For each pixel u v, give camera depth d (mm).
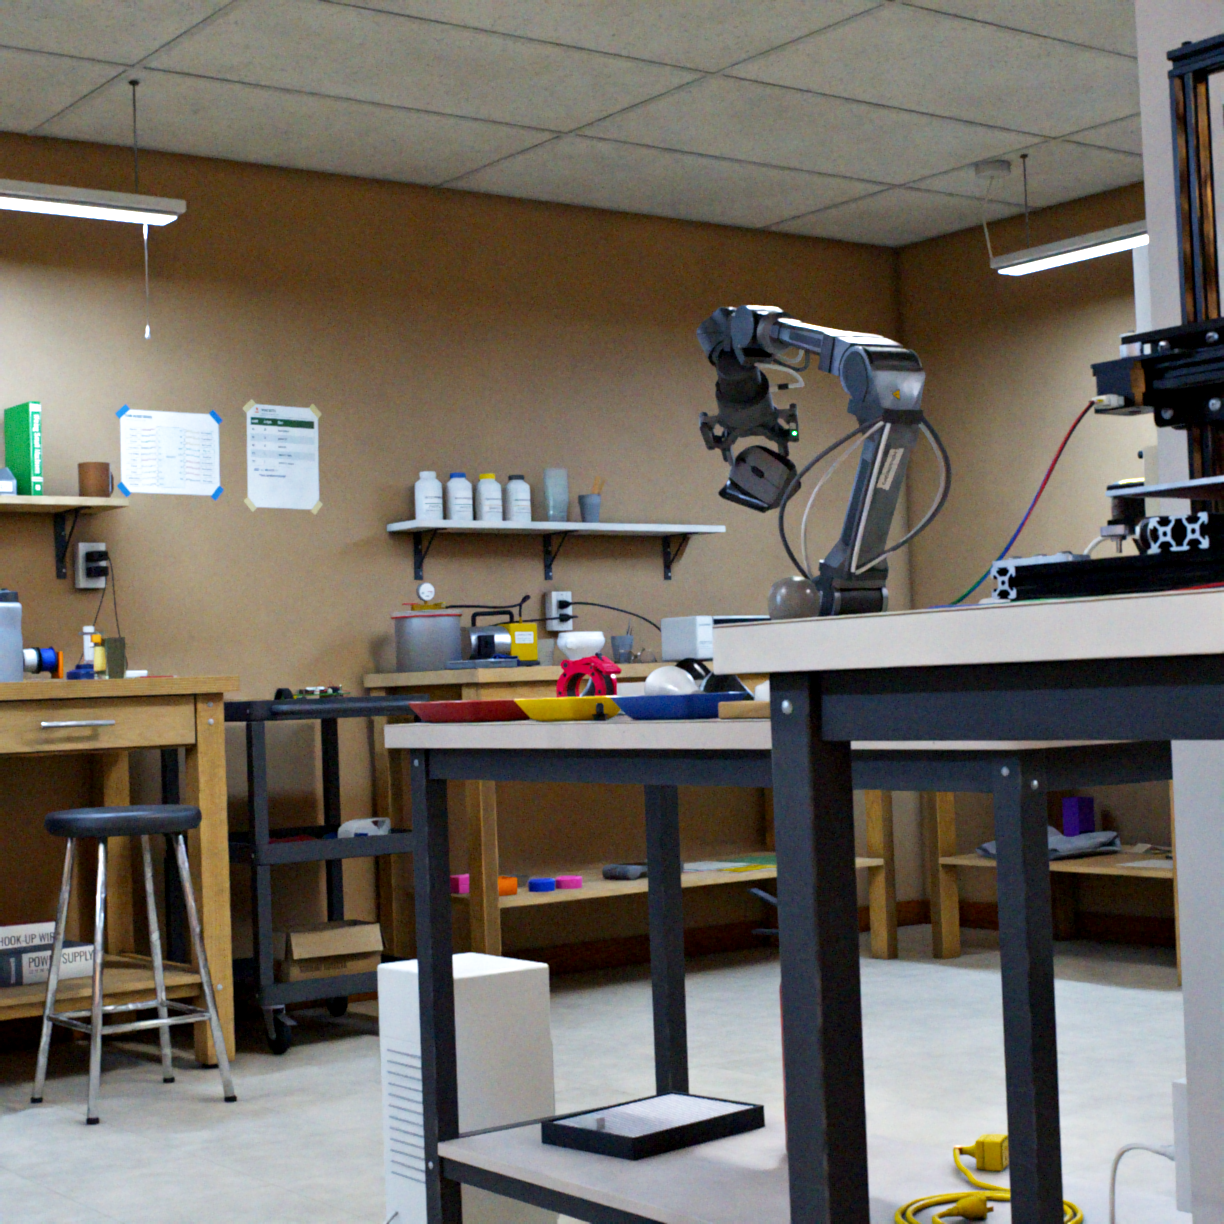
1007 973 2021
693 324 6550
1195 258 1415
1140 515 5823
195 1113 4239
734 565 6601
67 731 4571
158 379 5455
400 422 5890
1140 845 6068
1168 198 1783
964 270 6844
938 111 5393
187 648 5466
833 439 6883
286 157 5607
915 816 7022
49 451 5266
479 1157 2785
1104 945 6276
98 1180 3669
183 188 5524
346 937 5199
